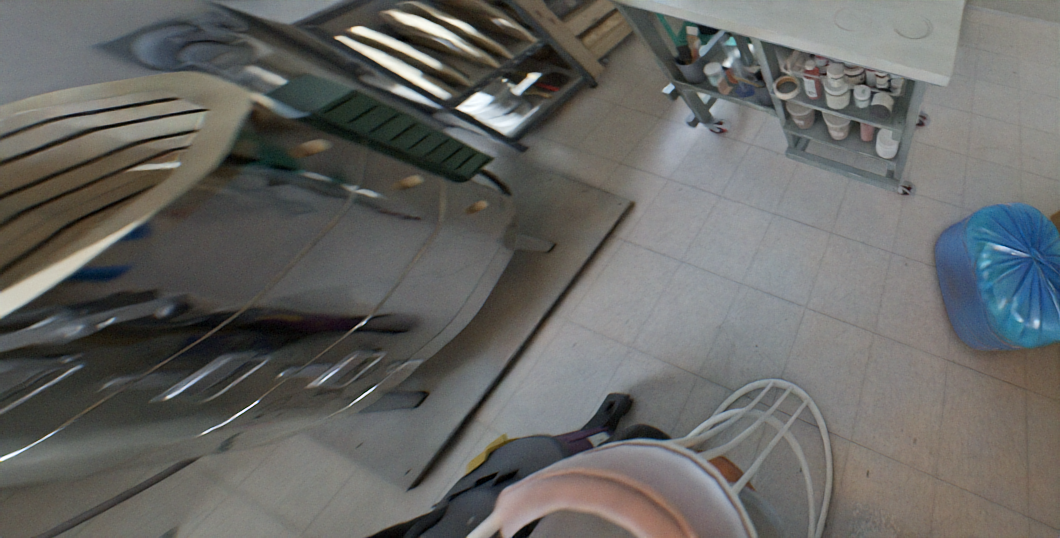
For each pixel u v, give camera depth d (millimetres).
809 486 828
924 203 1615
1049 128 1941
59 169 741
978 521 991
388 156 941
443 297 981
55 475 613
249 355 690
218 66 1090
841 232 1510
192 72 773
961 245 1125
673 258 1410
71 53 955
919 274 1413
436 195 1012
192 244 611
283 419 790
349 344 821
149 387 608
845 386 1173
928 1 936
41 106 698
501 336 1184
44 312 503
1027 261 951
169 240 590
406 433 1024
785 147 1780
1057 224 1506
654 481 372
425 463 987
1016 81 2175
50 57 933
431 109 1696
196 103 720
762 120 1886
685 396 1137
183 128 810
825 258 1437
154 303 566
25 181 719
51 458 570
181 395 636
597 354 1198
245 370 696
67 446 570
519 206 1477
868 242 1487
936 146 1827
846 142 1325
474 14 1572
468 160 1157
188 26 1086
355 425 1030
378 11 1463
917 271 1421
